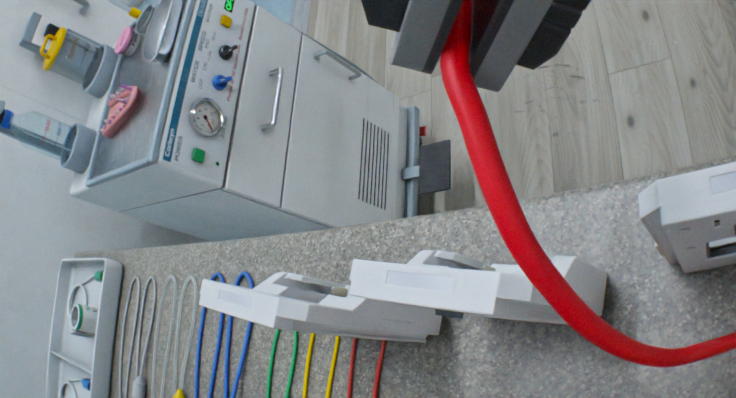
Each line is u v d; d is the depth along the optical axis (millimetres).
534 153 1259
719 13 972
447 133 1474
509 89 1374
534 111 1297
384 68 1743
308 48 1136
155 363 499
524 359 257
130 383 524
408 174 1323
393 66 1716
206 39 924
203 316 463
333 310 235
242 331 423
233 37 976
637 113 1085
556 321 200
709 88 957
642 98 1085
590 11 1258
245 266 450
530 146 1273
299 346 374
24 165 1122
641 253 232
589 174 1132
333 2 2076
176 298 509
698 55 997
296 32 1117
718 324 186
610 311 233
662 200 127
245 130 955
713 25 980
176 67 863
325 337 361
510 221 70
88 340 626
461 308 162
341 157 1145
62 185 1194
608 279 241
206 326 460
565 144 1204
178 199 994
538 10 64
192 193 942
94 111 1136
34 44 1122
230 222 1133
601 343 77
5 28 1128
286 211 1004
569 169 1175
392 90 1683
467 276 165
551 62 1304
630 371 212
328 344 357
